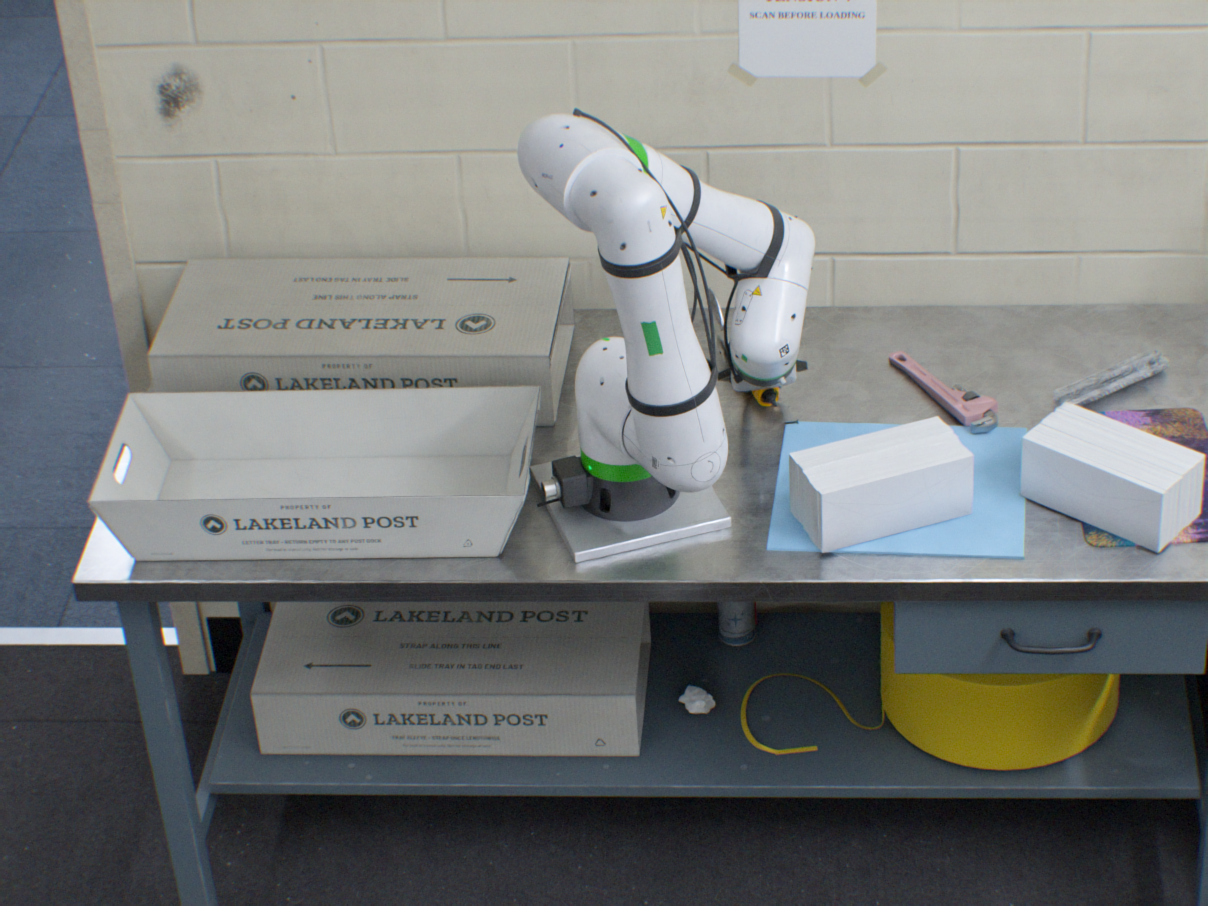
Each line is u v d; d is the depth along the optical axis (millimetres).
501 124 4379
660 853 4626
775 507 4056
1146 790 4367
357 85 4354
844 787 4405
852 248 4472
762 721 4549
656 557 3976
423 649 4540
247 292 4397
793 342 3947
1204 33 4204
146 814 4773
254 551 4009
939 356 4381
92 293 6267
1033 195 4391
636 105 4343
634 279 3596
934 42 4244
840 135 4351
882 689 4544
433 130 4393
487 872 4609
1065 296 4499
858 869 4568
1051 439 3979
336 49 4319
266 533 3983
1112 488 3916
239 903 4576
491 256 4526
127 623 4102
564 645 4531
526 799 4756
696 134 4367
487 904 4545
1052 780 4390
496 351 4212
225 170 4462
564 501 4023
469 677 4473
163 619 5235
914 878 4543
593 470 4006
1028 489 4030
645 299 3619
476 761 4502
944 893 4510
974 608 3960
